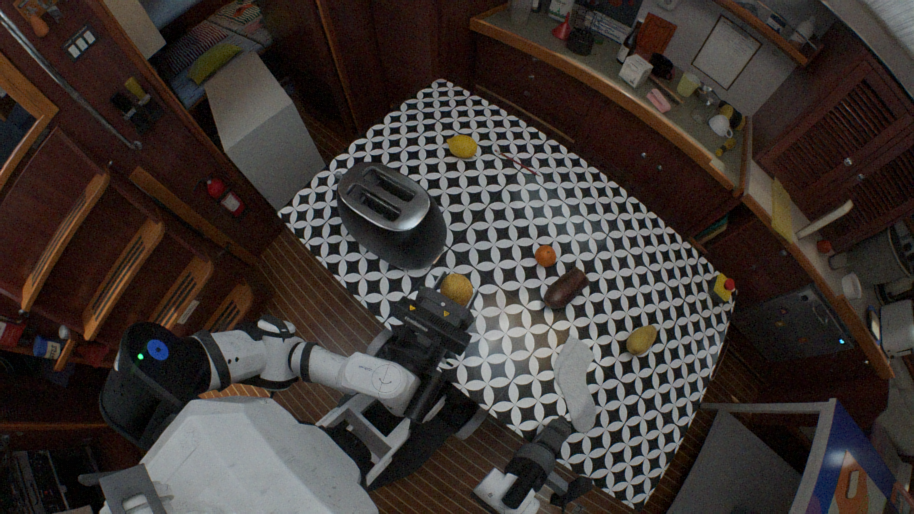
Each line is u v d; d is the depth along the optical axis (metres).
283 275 1.551
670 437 0.629
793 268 0.737
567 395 0.684
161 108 0.641
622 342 0.739
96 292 0.658
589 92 1.048
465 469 1.211
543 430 0.584
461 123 1.009
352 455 0.482
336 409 0.599
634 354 0.687
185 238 0.911
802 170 0.650
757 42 0.695
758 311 0.990
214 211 1.139
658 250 0.843
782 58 0.652
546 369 0.717
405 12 1.038
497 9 1.129
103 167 0.543
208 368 0.320
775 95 0.753
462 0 0.960
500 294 0.789
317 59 1.253
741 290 1.030
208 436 0.200
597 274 0.811
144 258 0.733
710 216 0.985
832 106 0.437
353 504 0.259
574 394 0.684
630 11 1.022
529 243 0.843
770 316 0.941
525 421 0.668
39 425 0.468
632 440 0.635
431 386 0.472
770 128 0.731
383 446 0.602
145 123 0.613
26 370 0.642
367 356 0.472
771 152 0.725
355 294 0.782
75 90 0.349
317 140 1.916
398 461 1.081
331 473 0.290
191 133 0.828
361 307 1.499
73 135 0.424
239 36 1.866
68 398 0.827
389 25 1.165
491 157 0.953
